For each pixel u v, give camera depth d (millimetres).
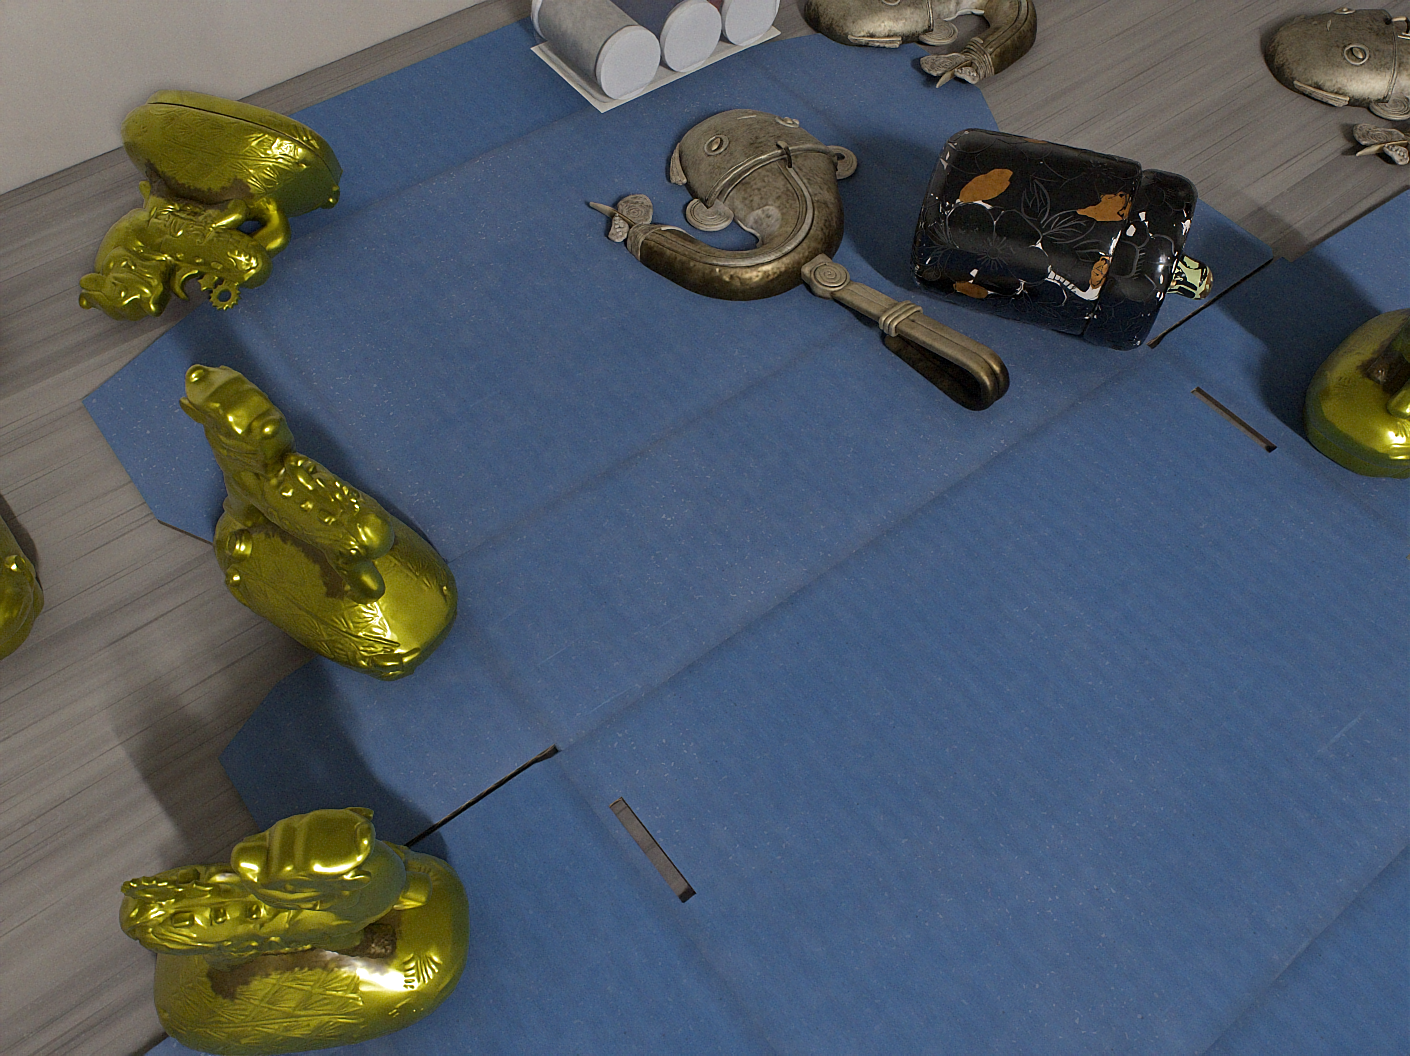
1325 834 350
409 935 301
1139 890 339
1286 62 552
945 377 440
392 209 492
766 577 395
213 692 372
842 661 378
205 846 344
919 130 526
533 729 364
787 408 436
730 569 397
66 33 477
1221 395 444
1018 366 450
